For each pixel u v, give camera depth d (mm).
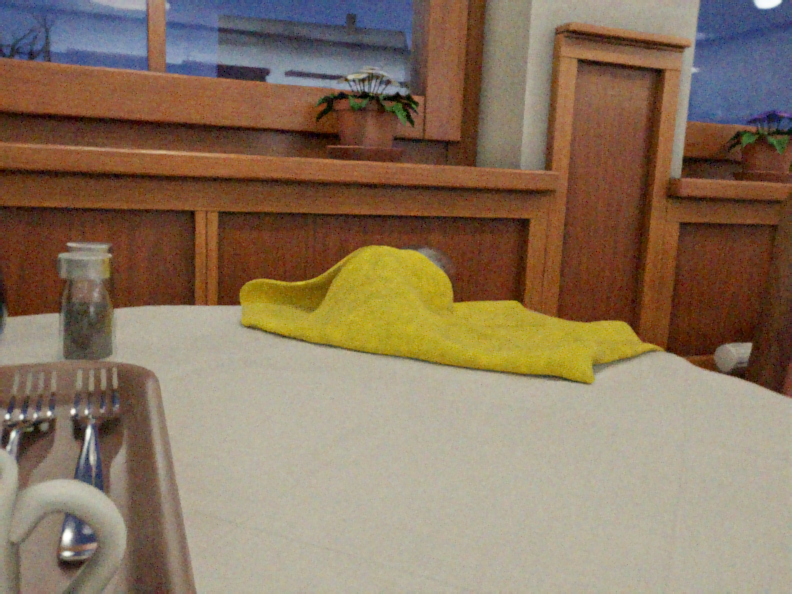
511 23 1051
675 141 1129
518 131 1039
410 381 511
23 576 244
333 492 325
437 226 996
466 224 1012
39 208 812
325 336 601
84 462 317
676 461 381
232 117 988
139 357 544
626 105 1077
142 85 940
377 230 965
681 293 1178
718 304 1212
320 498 319
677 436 420
